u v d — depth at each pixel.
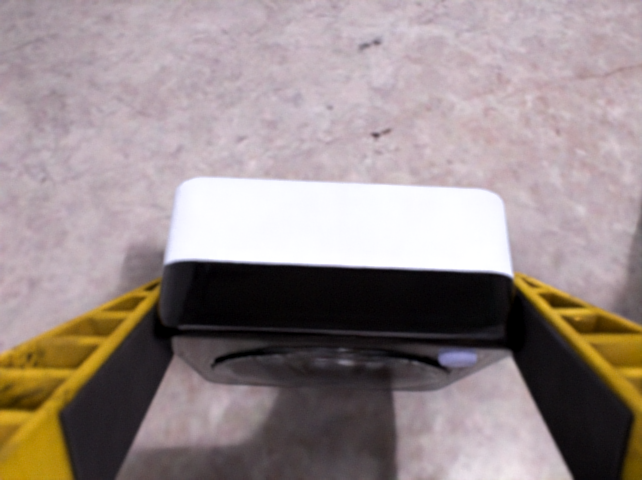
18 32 0.248
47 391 0.088
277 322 0.110
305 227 0.119
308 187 0.123
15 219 0.209
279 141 0.228
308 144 0.228
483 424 0.184
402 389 0.180
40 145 0.223
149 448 0.177
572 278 0.207
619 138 0.235
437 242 0.119
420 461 0.178
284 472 0.175
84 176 0.218
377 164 0.225
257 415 0.182
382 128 0.232
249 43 0.249
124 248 0.205
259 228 0.119
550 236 0.214
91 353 0.100
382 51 0.250
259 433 0.180
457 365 0.121
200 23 0.253
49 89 0.235
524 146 0.231
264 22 0.255
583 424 0.089
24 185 0.215
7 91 0.234
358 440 0.180
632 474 0.075
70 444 0.080
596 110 0.241
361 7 0.261
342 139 0.229
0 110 0.230
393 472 0.176
